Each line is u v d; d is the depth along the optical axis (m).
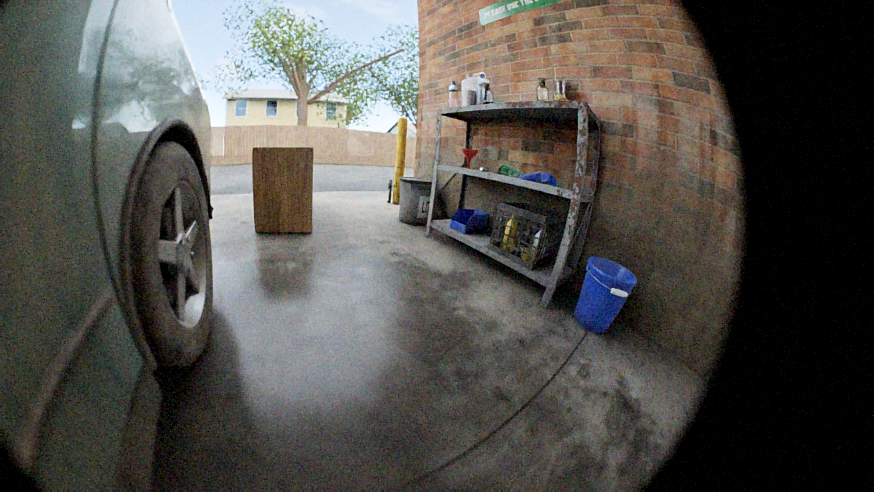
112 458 0.069
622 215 0.557
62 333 0.087
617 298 0.435
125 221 0.229
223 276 0.989
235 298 0.842
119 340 0.182
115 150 0.199
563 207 0.904
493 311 0.788
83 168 0.139
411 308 0.844
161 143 0.405
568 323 0.620
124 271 0.219
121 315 0.200
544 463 0.181
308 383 0.512
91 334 0.130
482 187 1.489
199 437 0.303
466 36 1.330
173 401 0.369
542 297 0.777
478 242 1.219
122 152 0.218
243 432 0.348
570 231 0.660
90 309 0.138
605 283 0.489
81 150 0.132
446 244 1.513
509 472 0.204
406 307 0.851
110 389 0.129
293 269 1.114
